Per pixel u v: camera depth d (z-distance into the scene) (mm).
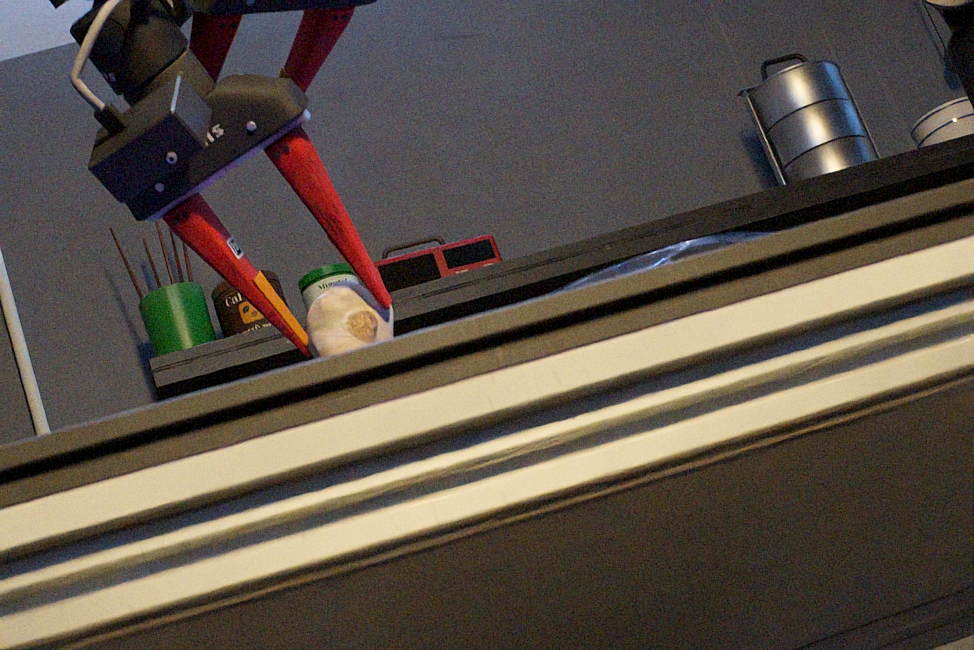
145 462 849
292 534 850
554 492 860
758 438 888
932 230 925
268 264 2816
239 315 2619
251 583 834
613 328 892
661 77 2978
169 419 857
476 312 2691
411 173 2885
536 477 861
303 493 849
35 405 2691
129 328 2764
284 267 2817
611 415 875
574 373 869
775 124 2787
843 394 889
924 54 3034
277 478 843
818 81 2779
